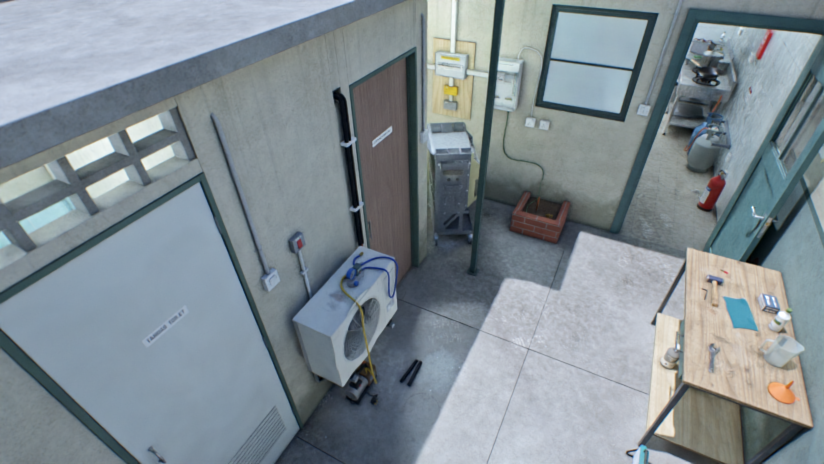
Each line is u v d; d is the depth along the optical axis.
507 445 2.782
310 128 2.084
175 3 1.942
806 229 2.674
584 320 3.570
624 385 3.105
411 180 3.484
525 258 4.176
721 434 2.650
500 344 3.399
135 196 1.386
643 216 4.669
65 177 1.201
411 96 3.019
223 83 1.565
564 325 3.534
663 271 4.003
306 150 2.104
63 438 1.395
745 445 2.586
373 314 2.614
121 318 1.468
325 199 2.374
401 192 3.414
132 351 1.544
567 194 4.455
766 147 3.283
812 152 2.590
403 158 3.267
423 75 2.996
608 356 3.294
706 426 2.692
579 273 4.002
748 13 2.962
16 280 1.149
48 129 1.019
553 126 4.099
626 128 3.797
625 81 3.608
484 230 4.525
